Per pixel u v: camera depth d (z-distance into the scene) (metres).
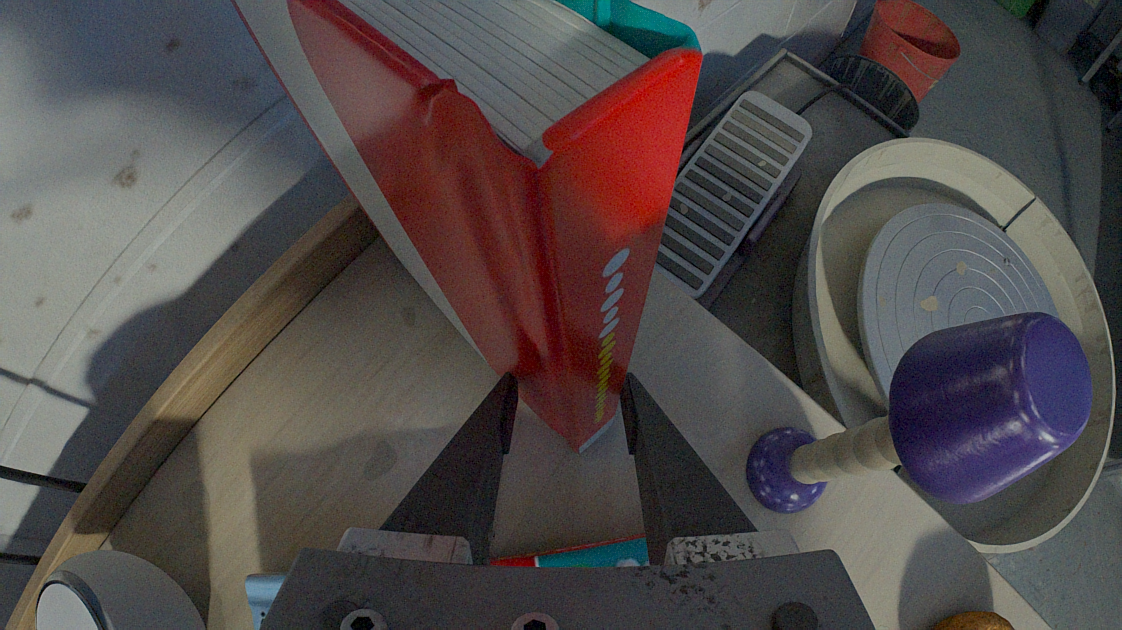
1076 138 1.279
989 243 0.510
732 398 0.239
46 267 0.173
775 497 0.209
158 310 0.262
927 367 0.098
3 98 0.108
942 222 0.521
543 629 0.054
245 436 0.235
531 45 0.050
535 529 0.218
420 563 0.066
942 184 0.584
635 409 0.147
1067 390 0.069
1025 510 0.429
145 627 0.138
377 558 0.067
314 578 0.061
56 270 0.180
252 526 0.218
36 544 0.231
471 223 0.066
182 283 0.268
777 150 0.524
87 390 0.236
